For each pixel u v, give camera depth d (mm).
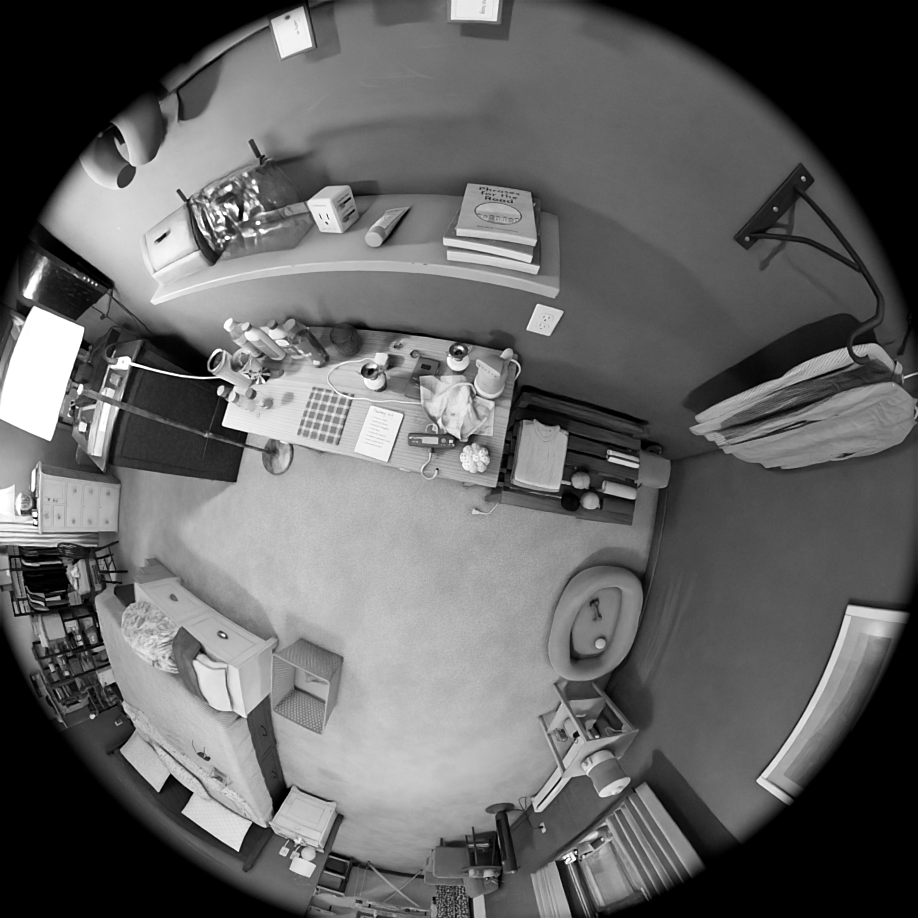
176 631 828
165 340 929
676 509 1277
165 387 788
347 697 1269
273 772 894
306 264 293
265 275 308
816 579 276
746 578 643
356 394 763
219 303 655
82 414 509
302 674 1281
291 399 762
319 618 1358
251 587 1372
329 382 769
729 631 619
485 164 246
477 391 743
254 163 139
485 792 1093
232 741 645
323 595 1382
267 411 757
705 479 1075
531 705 1269
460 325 727
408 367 776
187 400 956
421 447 741
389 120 170
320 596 1381
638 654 1155
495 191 260
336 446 740
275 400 762
